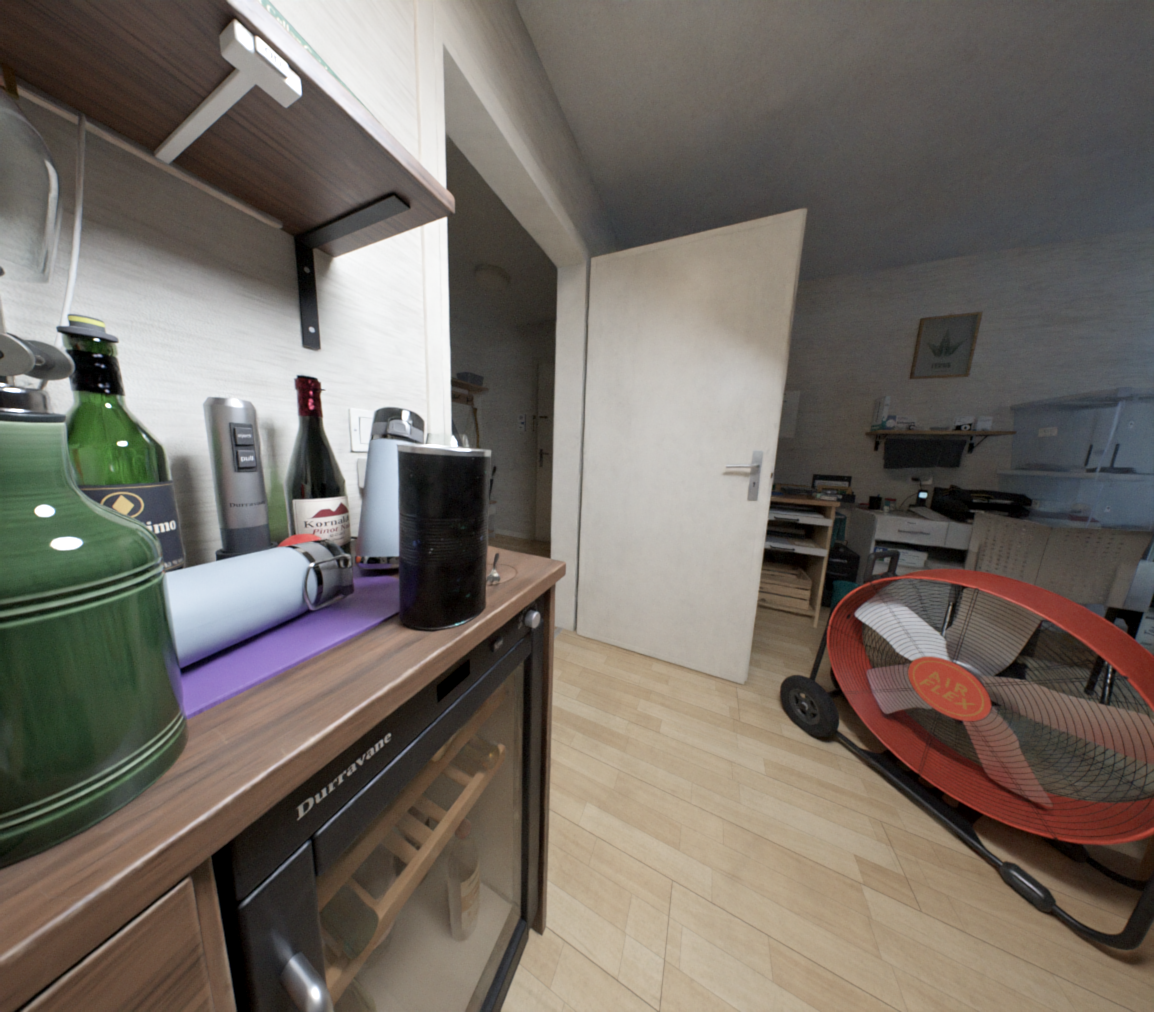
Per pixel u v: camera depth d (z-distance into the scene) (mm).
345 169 389
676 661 1571
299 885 233
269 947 219
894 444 2126
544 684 594
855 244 1950
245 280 478
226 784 178
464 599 346
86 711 149
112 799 161
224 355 465
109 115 334
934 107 1188
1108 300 1806
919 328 2133
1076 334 1868
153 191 396
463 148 987
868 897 761
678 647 1560
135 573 161
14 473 136
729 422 1350
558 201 1259
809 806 956
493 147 980
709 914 722
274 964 223
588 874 782
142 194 389
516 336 3460
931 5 925
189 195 422
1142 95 1125
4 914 127
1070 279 1853
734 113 1236
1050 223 1723
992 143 1311
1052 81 1095
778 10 948
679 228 1873
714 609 1467
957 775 962
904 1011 604
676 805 945
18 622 131
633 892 753
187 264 426
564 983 621
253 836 205
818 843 865
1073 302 1859
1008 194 1552
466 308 3063
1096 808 791
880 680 1148
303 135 348
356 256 616
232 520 406
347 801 266
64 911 129
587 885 762
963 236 1846
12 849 140
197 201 429
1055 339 1903
